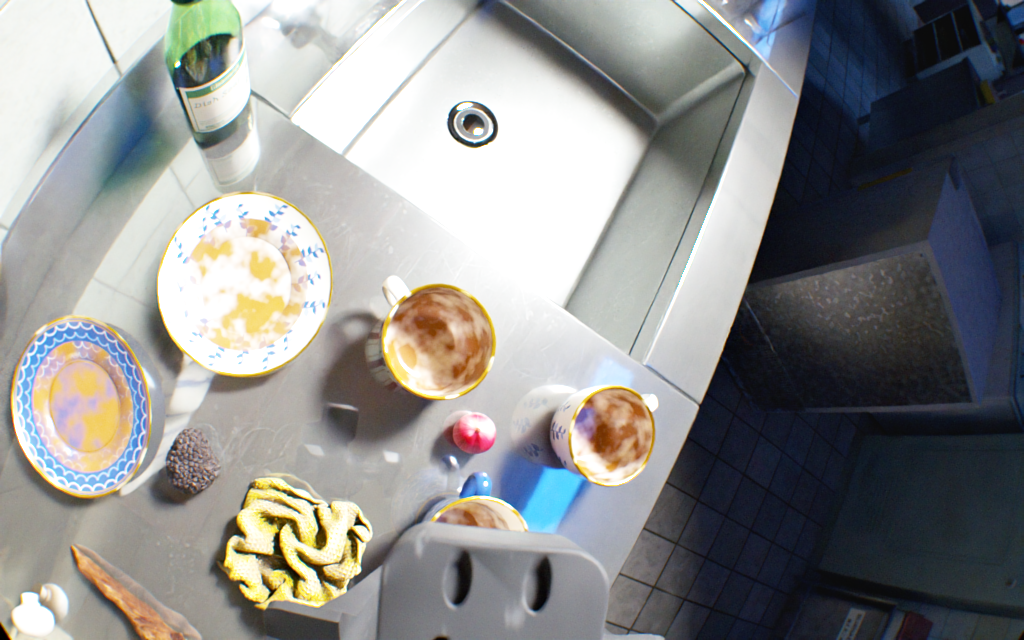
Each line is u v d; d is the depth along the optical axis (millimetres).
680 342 529
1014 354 1264
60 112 251
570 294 780
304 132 416
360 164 690
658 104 866
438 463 423
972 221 972
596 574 98
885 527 1470
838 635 1337
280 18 416
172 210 365
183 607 321
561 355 477
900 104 1926
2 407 279
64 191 284
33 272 288
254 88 402
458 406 436
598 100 854
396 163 710
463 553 97
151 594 312
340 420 399
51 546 279
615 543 473
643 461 426
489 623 93
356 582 382
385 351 358
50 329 296
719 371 1624
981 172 1524
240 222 377
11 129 206
